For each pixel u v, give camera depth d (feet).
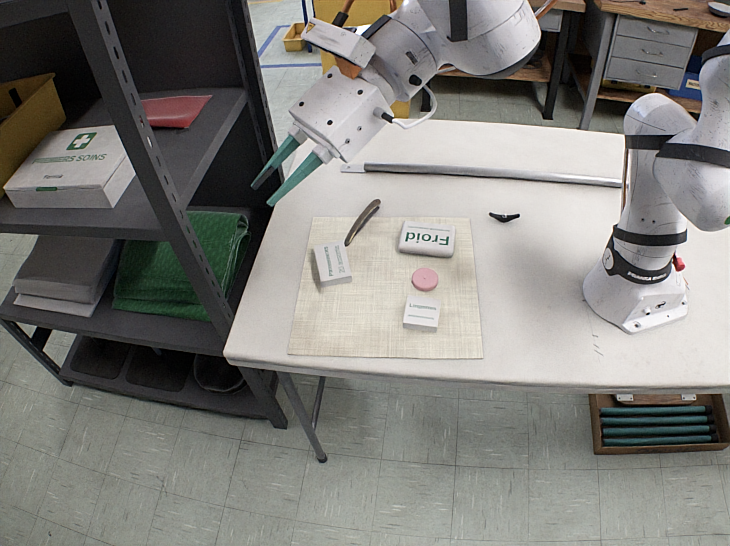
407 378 2.633
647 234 2.198
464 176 3.613
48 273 4.028
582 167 3.622
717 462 4.114
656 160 1.961
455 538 4.028
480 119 8.332
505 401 4.913
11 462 4.575
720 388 2.366
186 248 2.697
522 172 3.509
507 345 2.646
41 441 4.776
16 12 1.582
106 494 4.388
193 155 3.045
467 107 8.615
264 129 3.964
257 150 4.147
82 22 1.621
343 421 4.904
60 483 4.441
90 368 5.060
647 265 2.323
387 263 3.085
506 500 4.222
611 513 3.982
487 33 1.327
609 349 2.564
